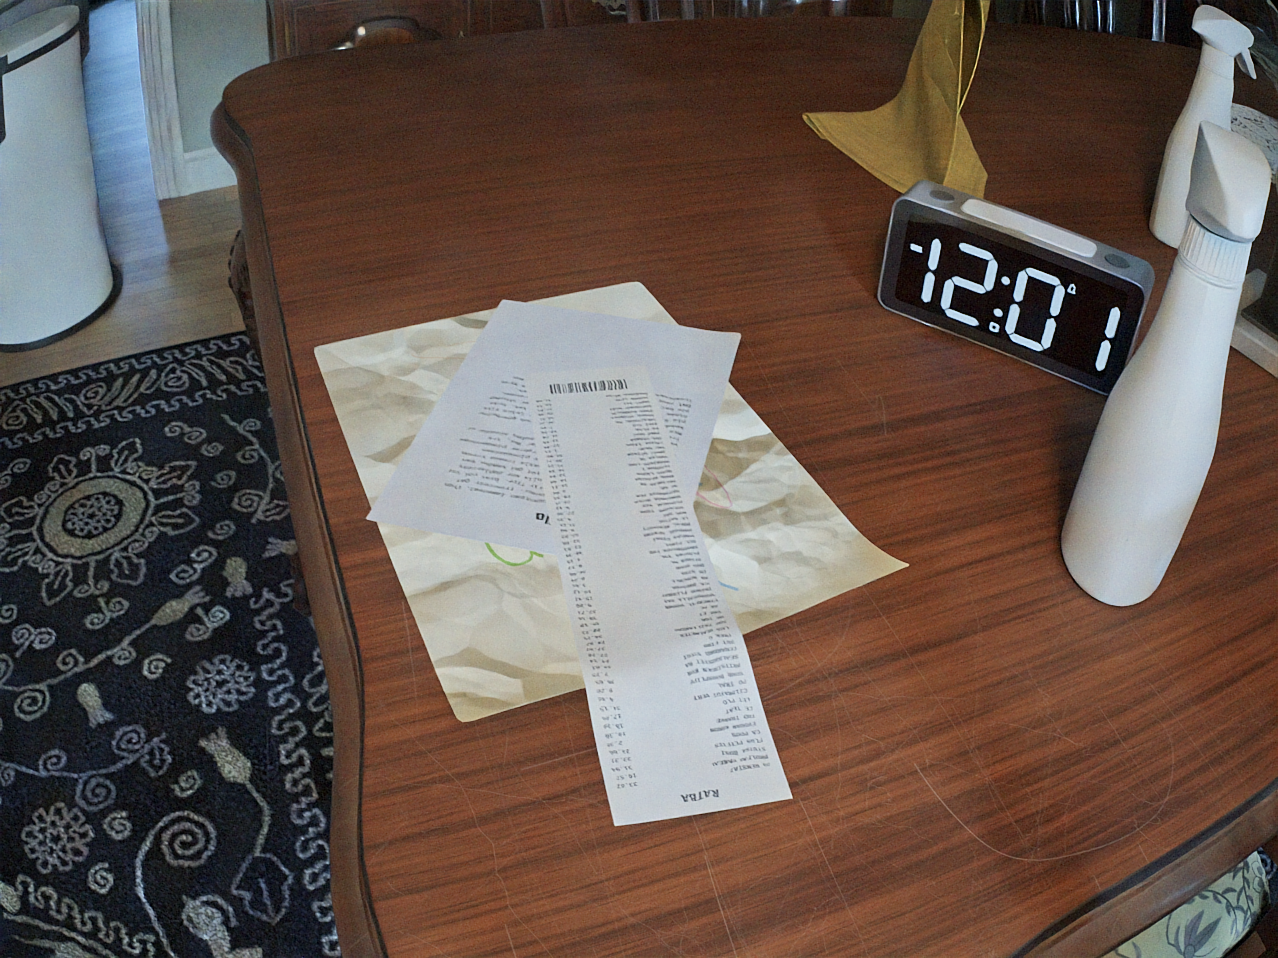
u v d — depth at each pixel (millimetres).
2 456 1745
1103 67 1218
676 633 463
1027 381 633
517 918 363
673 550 506
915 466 564
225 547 1601
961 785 411
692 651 454
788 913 368
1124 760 419
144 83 2338
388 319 654
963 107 1010
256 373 1954
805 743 427
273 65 1045
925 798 406
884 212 800
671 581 491
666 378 614
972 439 585
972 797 407
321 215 763
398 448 558
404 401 589
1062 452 580
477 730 426
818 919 366
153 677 1397
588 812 399
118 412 1852
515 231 747
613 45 1091
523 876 376
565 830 392
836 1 1449
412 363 617
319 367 613
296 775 1297
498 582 487
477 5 2120
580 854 384
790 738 428
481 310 665
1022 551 517
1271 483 569
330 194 791
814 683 451
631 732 427
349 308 663
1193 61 1373
